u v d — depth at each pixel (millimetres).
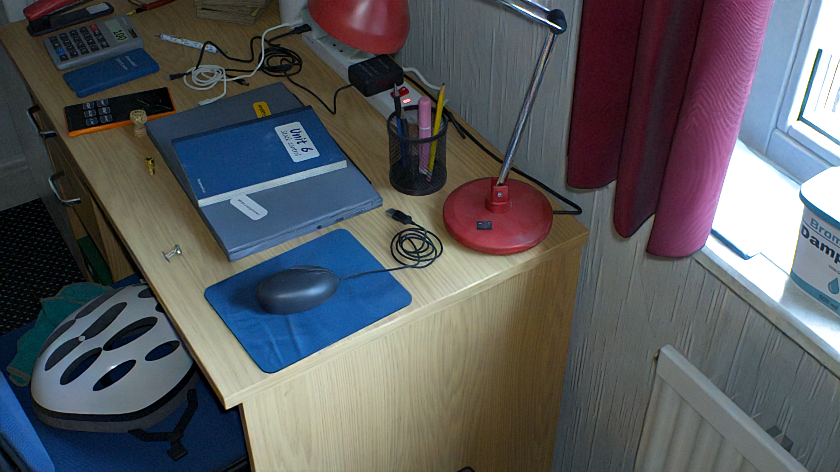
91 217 1736
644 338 1373
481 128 1546
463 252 1320
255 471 1264
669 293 1286
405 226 1358
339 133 1513
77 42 1675
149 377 1400
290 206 1352
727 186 1186
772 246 1117
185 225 1359
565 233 1348
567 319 1464
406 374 1321
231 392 1147
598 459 1615
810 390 1126
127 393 1388
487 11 1410
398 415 1367
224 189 1357
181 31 1730
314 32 1635
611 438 1554
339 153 1416
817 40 1122
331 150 1421
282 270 1246
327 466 1344
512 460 1623
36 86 1605
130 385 1387
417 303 1252
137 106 1546
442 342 1324
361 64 1537
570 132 1168
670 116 1028
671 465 1262
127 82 1613
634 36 1027
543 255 1325
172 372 1427
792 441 1184
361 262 1302
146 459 1395
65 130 1518
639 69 961
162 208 1385
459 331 1331
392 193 1409
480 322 1346
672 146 969
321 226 1346
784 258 1102
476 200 1360
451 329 1318
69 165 1736
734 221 1137
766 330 1152
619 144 1120
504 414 1523
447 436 1469
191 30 1732
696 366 1225
